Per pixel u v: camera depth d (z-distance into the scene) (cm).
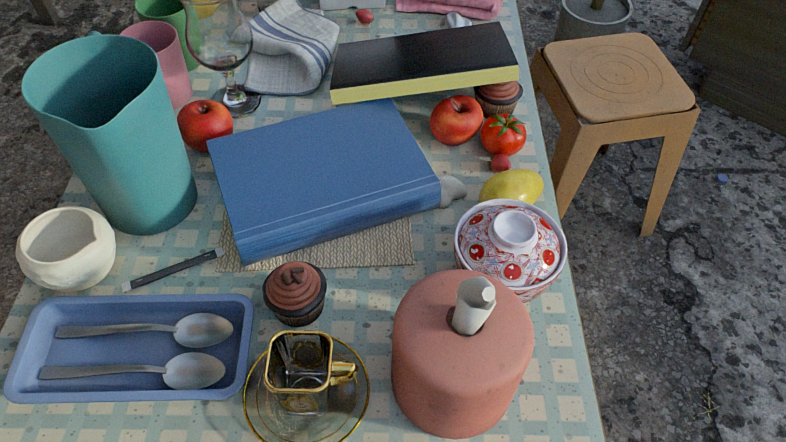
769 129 184.9
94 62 62.5
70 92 62.6
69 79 61.9
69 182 73.7
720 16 174.5
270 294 59.9
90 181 61.2
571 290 65.3
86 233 66.5
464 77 73.6
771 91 177.7
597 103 127.1
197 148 75.3
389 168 68.7
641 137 131.0
